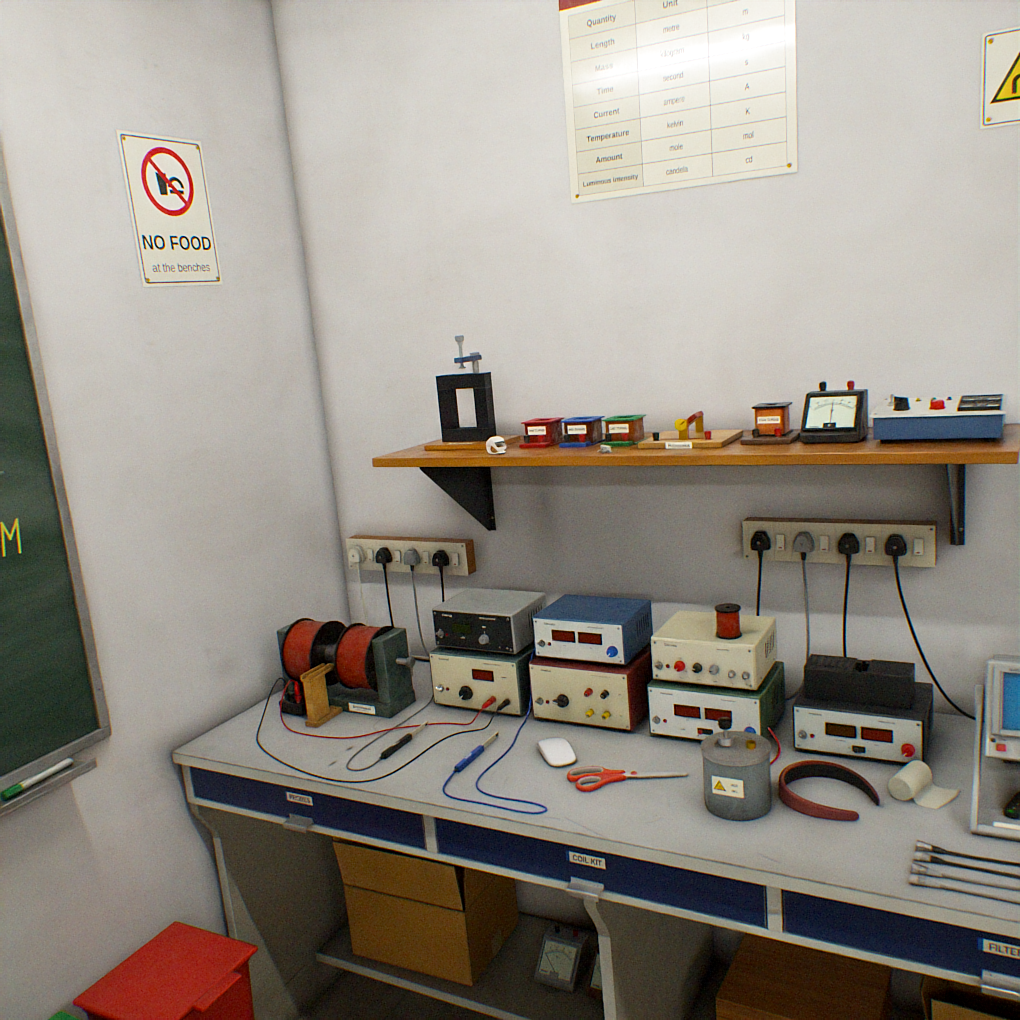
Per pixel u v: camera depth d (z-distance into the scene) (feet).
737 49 5.740
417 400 7.421
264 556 7.306
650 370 6.460
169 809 6.541
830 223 5.714
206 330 6.745
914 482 5.814
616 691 6.070
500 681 6.490
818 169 5.679
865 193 5.587
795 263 5.860
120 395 6.119
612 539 6.882
